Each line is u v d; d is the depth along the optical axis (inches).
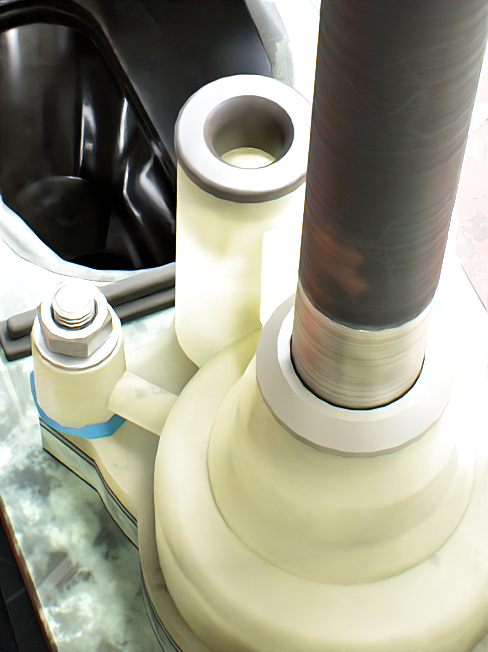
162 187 21.51
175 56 21.50
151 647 14.32
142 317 16.15
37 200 24.73
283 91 13.29
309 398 11.83
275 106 13.23
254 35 18.32
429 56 8.98
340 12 9.00
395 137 9.49
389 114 9.34
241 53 19.08
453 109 9.44
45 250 16.56
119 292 15.90
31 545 14.84
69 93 23.51
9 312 16.17
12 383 15.75
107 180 24.40
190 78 21.31
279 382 11.94
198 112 13.17
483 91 21.55
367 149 9.62
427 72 9.08
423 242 10.37
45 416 14.53
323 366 11.52
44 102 23.71
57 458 15.28
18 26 22.43
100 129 23.66
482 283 19.49
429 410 11.88
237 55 19.27
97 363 13.82
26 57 22.93
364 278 10.57
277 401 11.94
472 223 19.96
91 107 23.47
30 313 15.75
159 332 16.06
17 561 15.10
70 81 23.30
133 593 14.60
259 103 13.27
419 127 9.43
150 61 21.46
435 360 12.00
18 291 16.31
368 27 8.89
